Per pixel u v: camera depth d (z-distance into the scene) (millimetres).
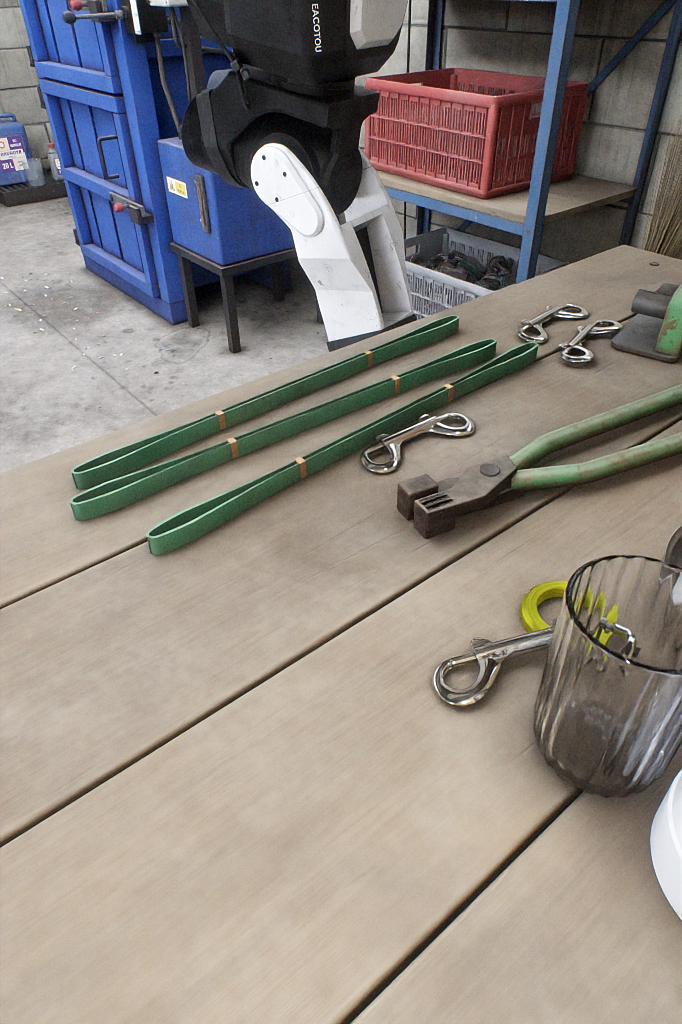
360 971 265
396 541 463
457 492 465
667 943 271
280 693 367
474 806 316
